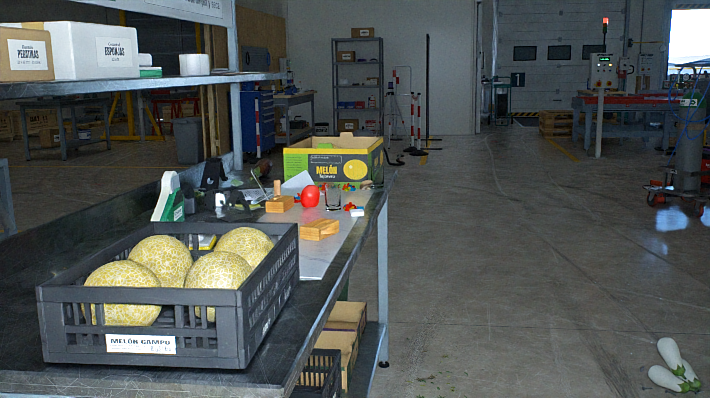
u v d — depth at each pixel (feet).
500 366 9.286
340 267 4.563
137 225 5.900
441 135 40.304
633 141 35.633
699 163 18.161
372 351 8.300
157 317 3.594
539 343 10.031
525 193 21.730
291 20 40.473
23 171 28.361
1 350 3.288
